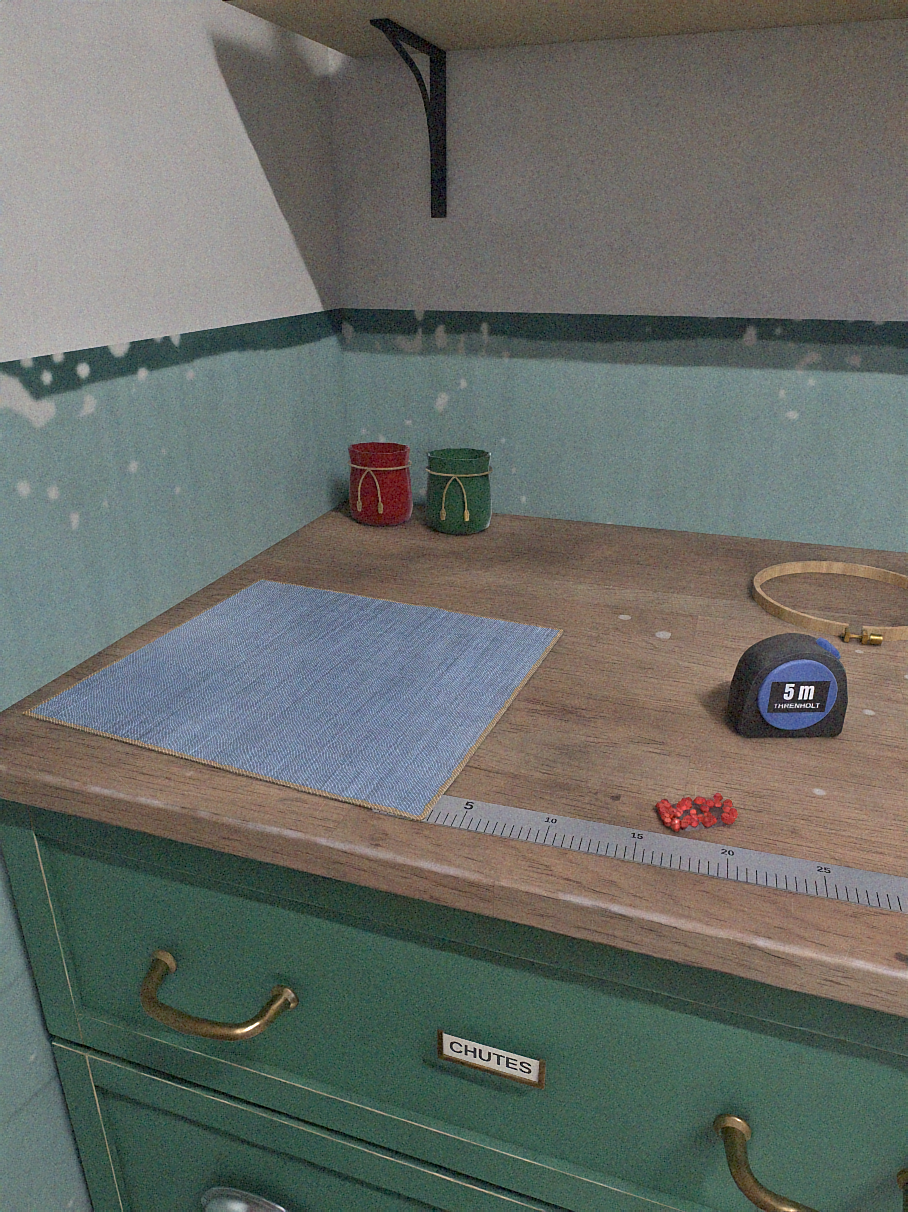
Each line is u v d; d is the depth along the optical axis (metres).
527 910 0.463
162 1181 0.739
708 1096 0.502
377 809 0.517
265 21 0.834
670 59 0.852
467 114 0.930
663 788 0.540
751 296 0.907
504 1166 0.573
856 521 0.956
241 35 0.801
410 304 1.028
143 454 0.743
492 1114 0.569
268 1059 0.626
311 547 0.965
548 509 1.067
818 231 0.865
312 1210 0.681
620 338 0.965
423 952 0.534
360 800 0.525
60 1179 0.760
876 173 0.832
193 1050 0.641
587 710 0.630
